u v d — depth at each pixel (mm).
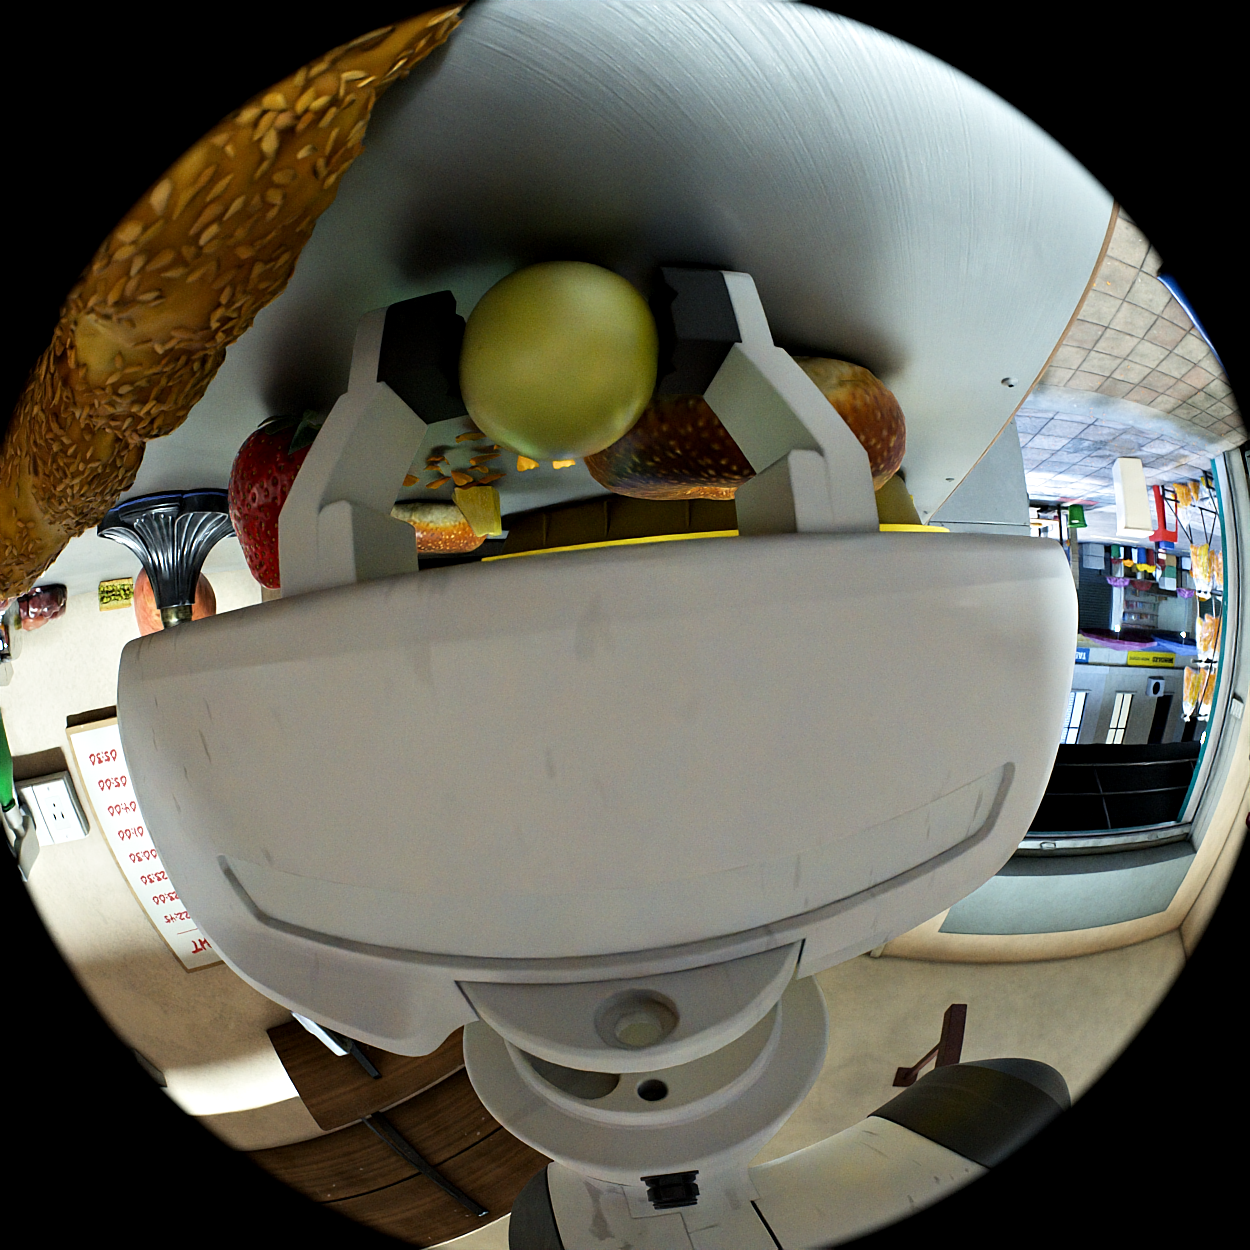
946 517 1048
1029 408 1078
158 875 199
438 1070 318
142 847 190
